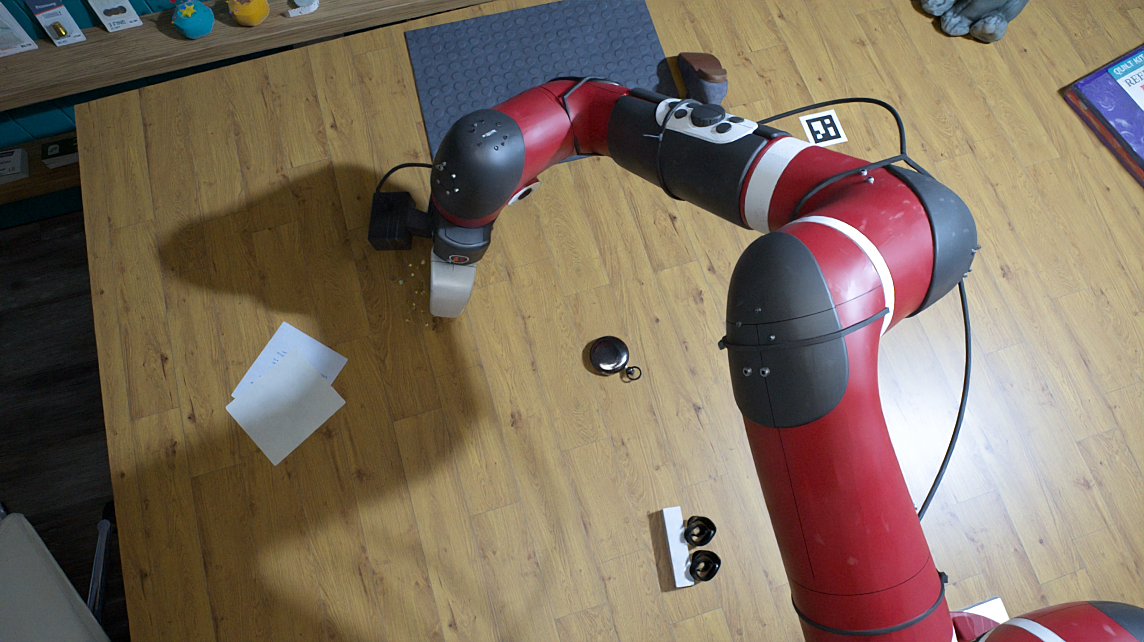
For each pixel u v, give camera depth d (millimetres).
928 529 949
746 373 485
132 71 1260
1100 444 988
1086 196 1109
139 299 1032
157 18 1304
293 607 907
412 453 970
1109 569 935
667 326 1032
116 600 1569
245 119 1128
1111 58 1194
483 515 947
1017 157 1129
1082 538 948
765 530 946
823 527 479
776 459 491
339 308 1033
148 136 1117
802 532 492
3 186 1482
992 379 1015
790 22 1203
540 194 1094
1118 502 963
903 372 1016
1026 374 1018
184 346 1012
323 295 1039
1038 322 1043
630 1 1207
